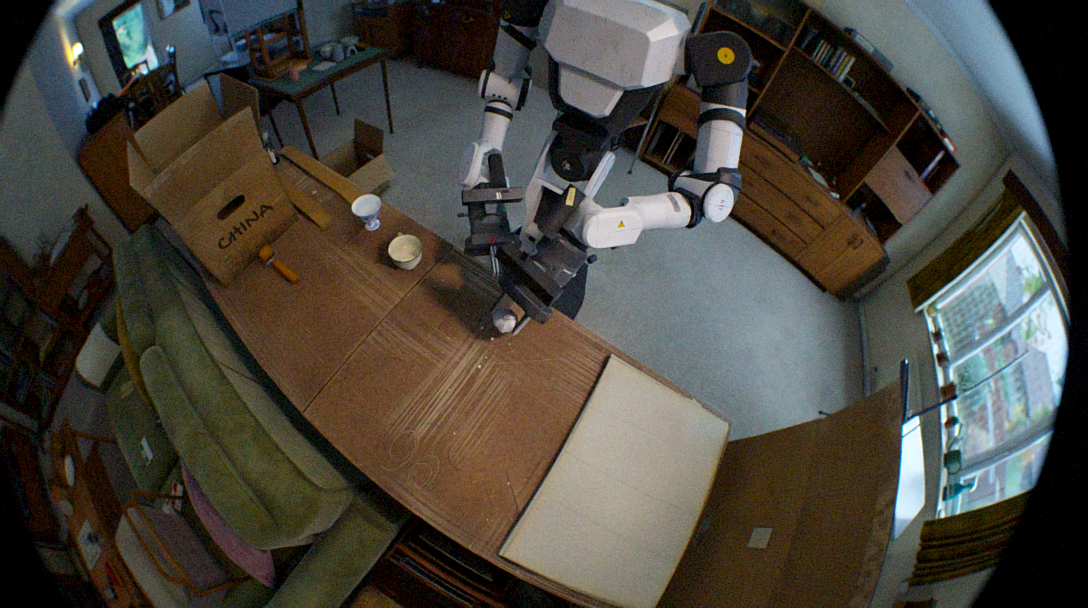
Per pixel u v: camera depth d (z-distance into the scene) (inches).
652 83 18.77
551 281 19.86
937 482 21.21
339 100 95.62
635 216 19.68
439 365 26.59
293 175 35.40
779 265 84.89
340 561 19.89
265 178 24.68
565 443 24.06
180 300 22.89
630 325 65.19
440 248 32.61
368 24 100.93
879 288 75.20
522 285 23.18
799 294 80.21
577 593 18.21
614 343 62.56
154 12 50.41
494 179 27.39
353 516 22.55
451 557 31.46
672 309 68.92
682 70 18.42
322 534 21.73
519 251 20.54
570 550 19.52
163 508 18.88
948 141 25.78
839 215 63.40
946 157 29.90
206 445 15.87
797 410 59.68
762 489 19.49
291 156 36.39
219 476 14.79
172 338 19.91
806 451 17.36
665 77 18.38
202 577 13.28
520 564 18.59
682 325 67.15
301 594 16.83
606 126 24.00
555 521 20.65
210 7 78.50
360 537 21.63
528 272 19.58
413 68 113.53
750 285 77.50
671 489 22.66
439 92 103.27
